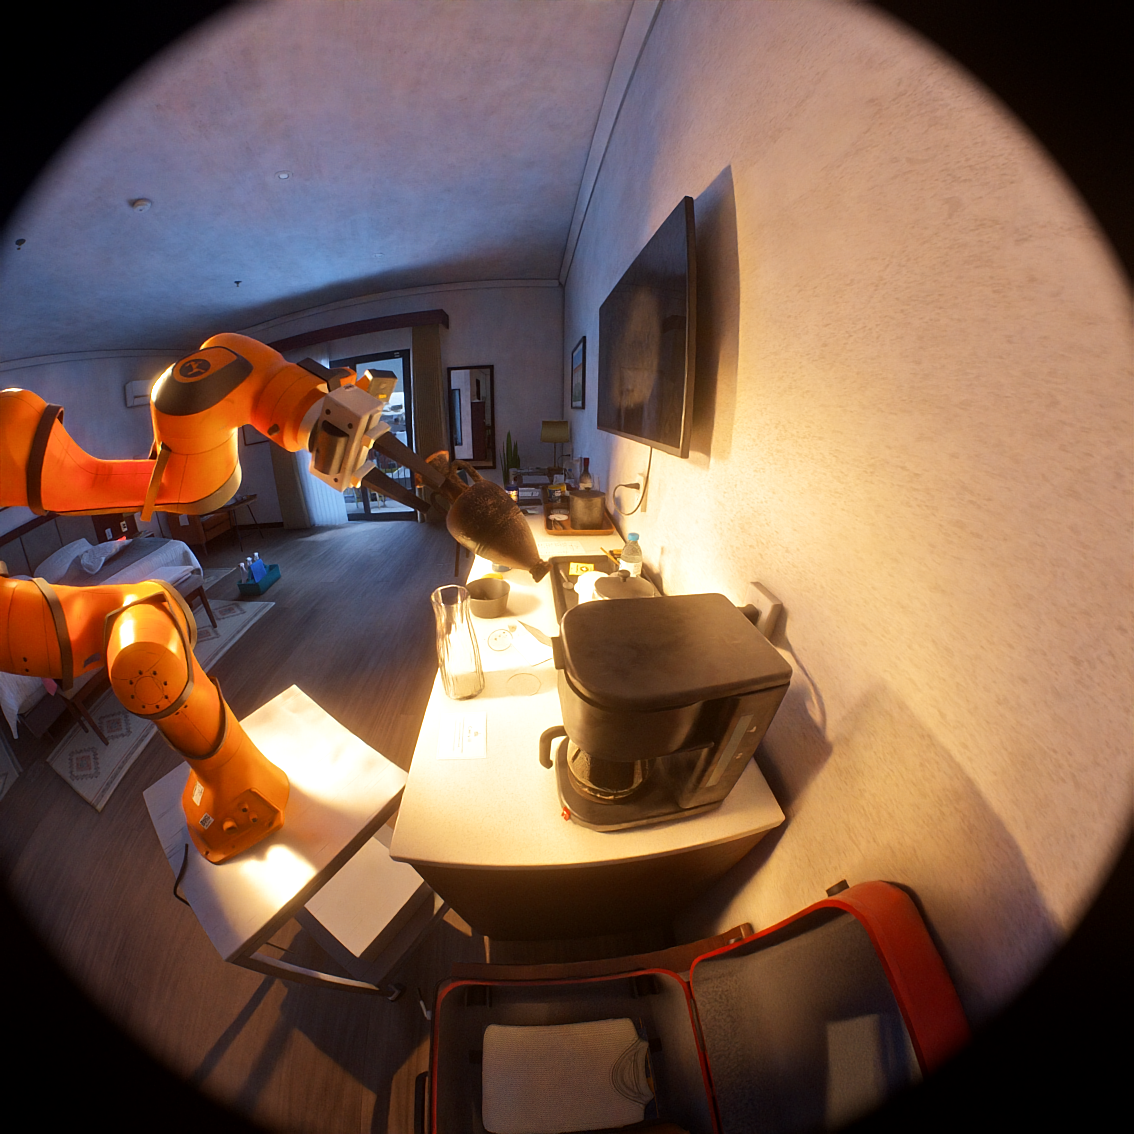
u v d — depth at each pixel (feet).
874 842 0.710
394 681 5.794
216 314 7.500
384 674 5.938
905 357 0.695
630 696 0.911
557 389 12.653
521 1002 0.982
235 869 0.880
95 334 3.799
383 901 1.869
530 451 13.578
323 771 1.567
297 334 10.730
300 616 7.477
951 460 0.610
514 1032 0.727
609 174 3.597
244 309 8.121
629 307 2.959
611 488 5.364
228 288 6.154
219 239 3.749
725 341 1.835
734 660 1.021
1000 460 0.439
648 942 2.178
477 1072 0.529
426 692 5.611
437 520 13.918
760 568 1.723
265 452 12.580
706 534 2.360
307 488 13.237
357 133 2.490
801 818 1.147
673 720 0.948
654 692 0.917
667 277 1.991
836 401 1.072
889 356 0.760
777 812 1.222
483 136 3.217
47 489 0.352
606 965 1.249
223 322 8.443
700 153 1.399
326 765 1.608
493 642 2.542
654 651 1.084
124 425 7.095
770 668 0.971
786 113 0.596
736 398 1.827
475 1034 0.764
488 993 0.977
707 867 1.406
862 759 0.902
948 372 0.549
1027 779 0.249
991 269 0.260
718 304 1.819
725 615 1.263
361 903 1.804
